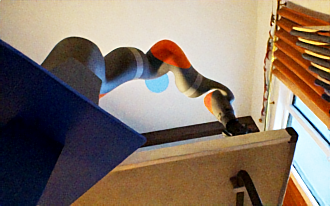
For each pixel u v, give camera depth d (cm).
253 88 321.6
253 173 74.9
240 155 69.2
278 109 257.2
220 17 264.2
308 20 164.2
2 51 33.6
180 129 342.0
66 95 38.9
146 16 253.2
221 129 335.5
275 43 215.9
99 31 255.5
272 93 261.8
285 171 76.3
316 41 79.3
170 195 75.8
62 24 245.8
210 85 113.6
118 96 305.0
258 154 70.0
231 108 115.2
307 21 164.1
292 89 199.5
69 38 65.7
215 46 283.2
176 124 344.4
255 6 262.0
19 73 35.7
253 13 266.3
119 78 83.1
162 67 102.6
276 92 251.1
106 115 42.3
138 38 265.7
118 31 258.3
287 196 240.0
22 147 37.6
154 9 250.2
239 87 321.6
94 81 51.9
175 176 70.8
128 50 85.9
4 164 34.0
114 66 82.6
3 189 32.0
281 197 83.0
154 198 75.6
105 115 42.2
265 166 73.7
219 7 257.8
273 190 82.0
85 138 44.6
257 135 65.7
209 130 333.7
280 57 210.8
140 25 257.8
